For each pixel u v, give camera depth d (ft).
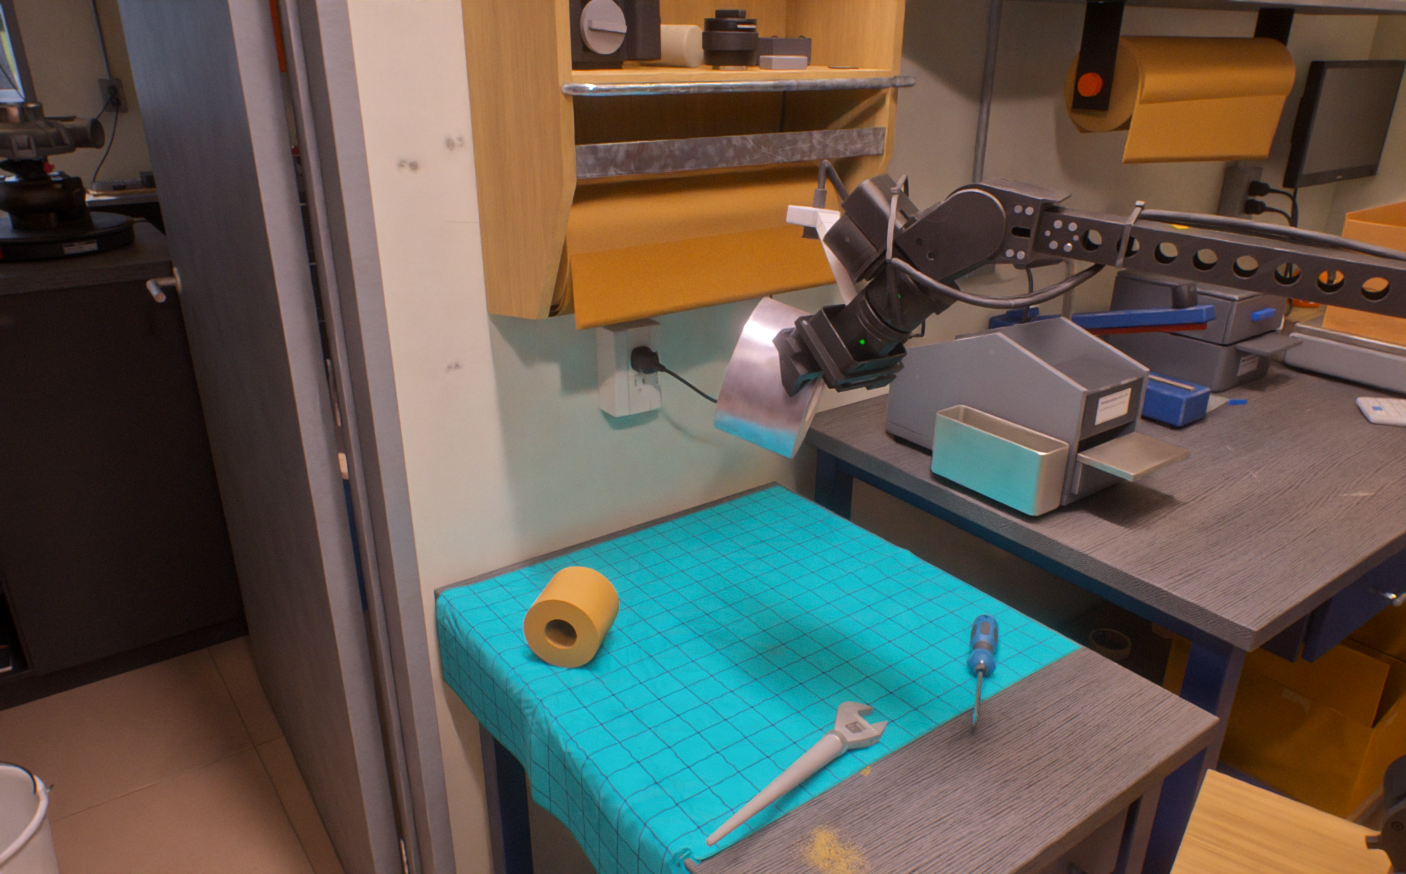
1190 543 3.982
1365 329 5.717
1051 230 2.491
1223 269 2.324
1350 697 5.489
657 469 4.791
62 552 7.208
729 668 3.704
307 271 3.911
